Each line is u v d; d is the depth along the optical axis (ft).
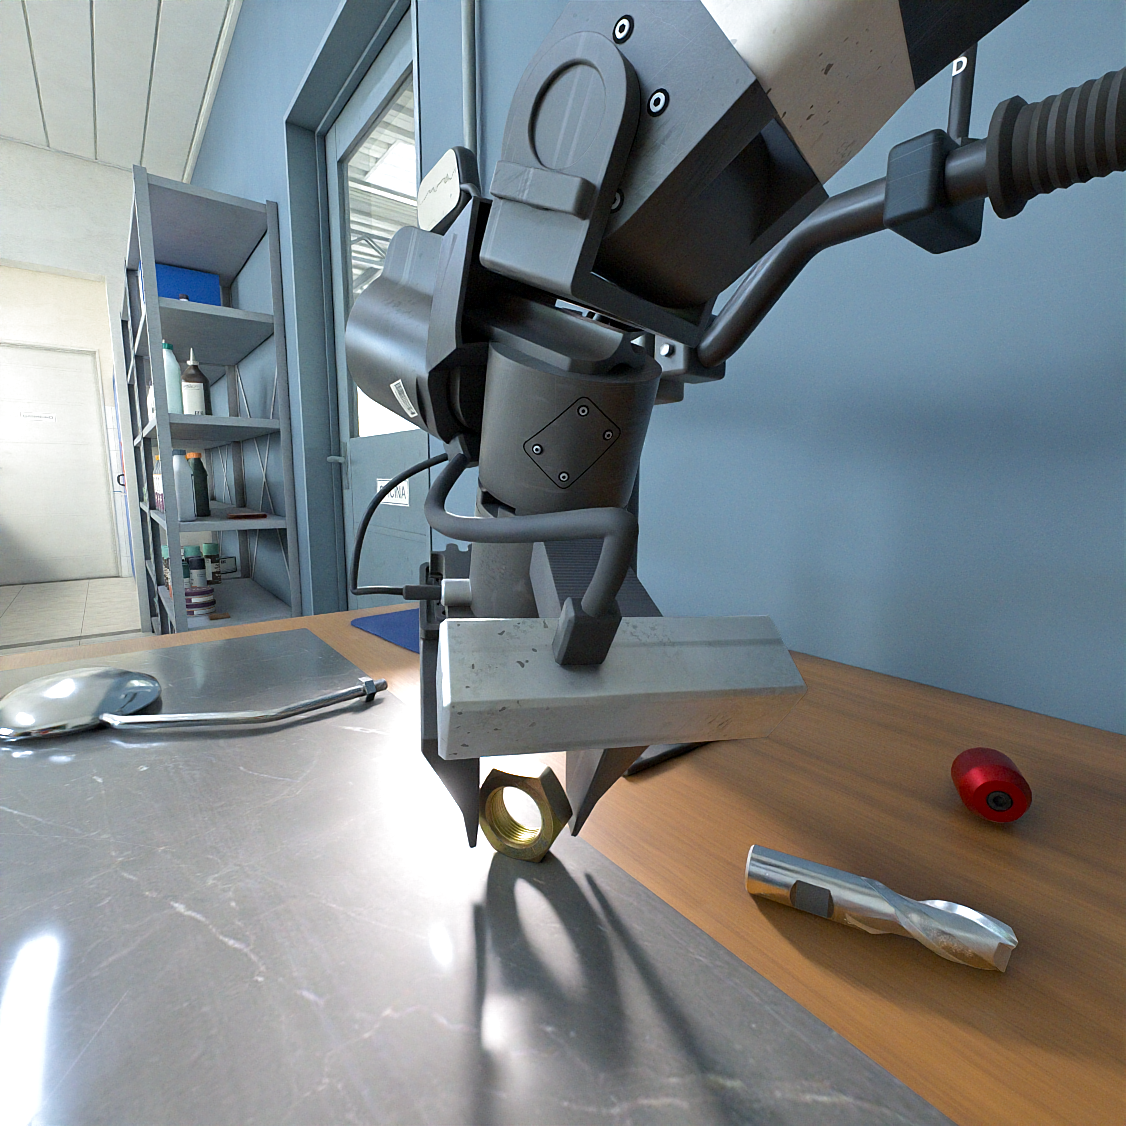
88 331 17.244
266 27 6.340
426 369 0.663
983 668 1.548
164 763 1.161
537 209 0.502
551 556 0.576
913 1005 0.641
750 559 2.087
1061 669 1.419
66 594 15.787
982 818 0.988
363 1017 0.618
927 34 0.444
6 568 17.058
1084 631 1.379
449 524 0.482
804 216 0.592
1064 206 1.343
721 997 0.645
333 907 0.776
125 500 17.498
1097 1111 0.534
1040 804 1.041
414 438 5.132
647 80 0.456
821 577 1.882
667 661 0.468
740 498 2.098
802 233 0.961
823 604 1.885
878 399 1.699
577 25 0.487
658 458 2.392
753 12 0.406
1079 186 1.320
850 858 0.889
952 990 0.660
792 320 1.886
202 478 7.377
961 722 1.392
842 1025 0.617
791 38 0.404
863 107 0.489
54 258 10.534
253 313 6.588
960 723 1.387
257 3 6.541
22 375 16.771
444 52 3.450
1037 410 1.413
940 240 0.889
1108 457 1.320
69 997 0.640
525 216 0.510
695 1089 0.548
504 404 0.595
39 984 0.656
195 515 6.650
